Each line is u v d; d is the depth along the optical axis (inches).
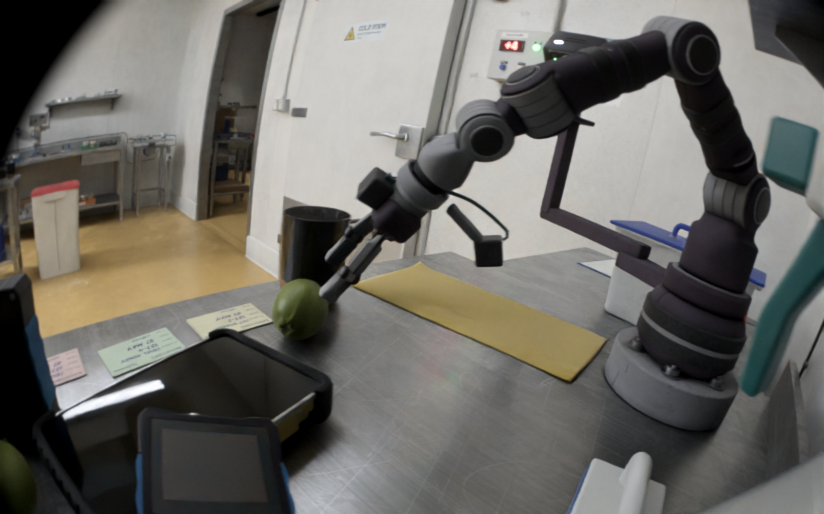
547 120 11.05
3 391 6.96
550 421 16.00
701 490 13.48
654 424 17.04
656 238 27.55
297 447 12.11
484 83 62.48
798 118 36.45
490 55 60.27
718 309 15.81
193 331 16.29
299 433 12.68
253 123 281.66
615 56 10.28
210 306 18.54
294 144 90.35
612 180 54.91
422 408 15.25
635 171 52.55
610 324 26.63
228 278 106.68
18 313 6.72
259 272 114.19
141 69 127.87
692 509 12.53
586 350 22.00
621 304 31.35
